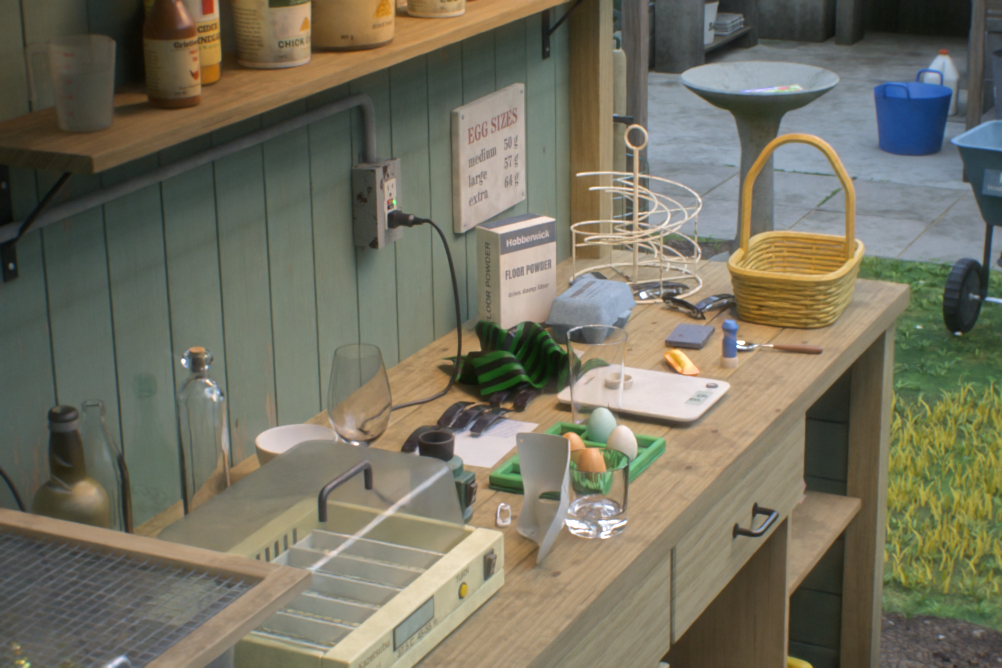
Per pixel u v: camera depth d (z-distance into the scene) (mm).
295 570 1823
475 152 3317
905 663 4079
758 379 3108
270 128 2746
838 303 3354
